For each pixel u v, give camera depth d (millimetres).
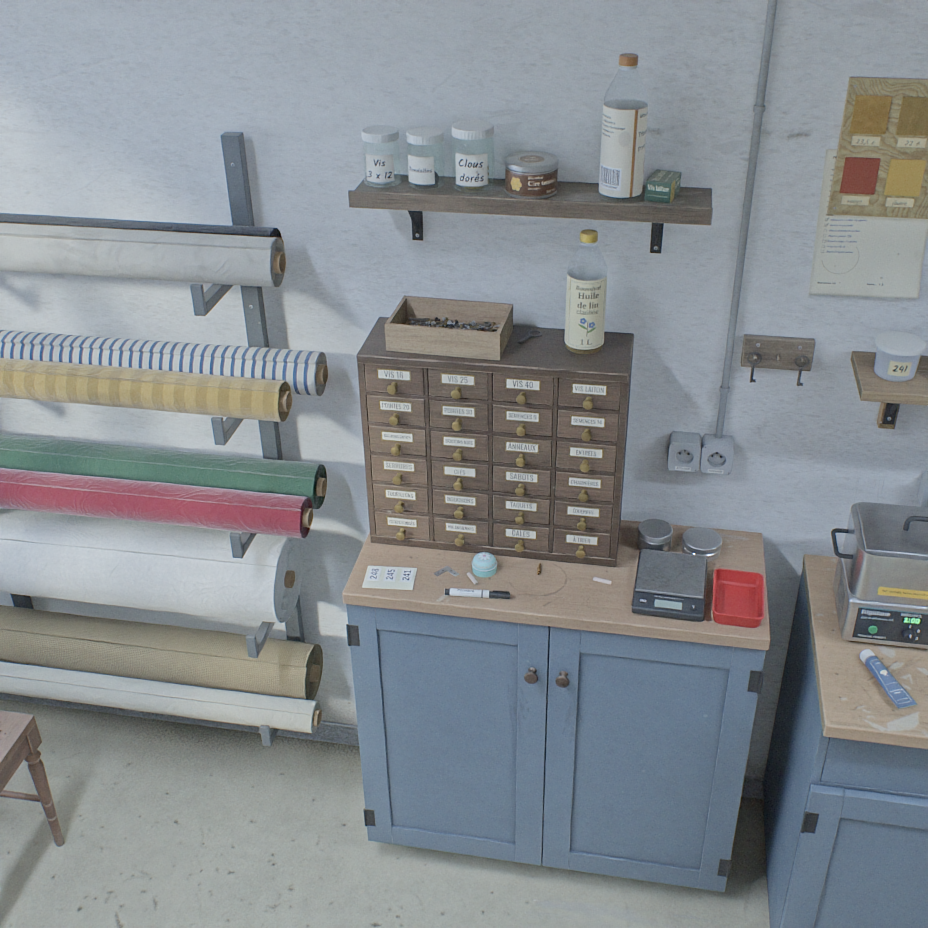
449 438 2334
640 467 2534
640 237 2248
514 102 2152
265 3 2140
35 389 2403
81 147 2370
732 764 2437
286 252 2412
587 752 2509
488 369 2225
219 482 2576
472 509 2421
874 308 2237
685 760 2466
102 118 2327
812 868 2315
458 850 2762
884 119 2029
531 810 2635
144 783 3082
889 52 1984
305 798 3029
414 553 2487
